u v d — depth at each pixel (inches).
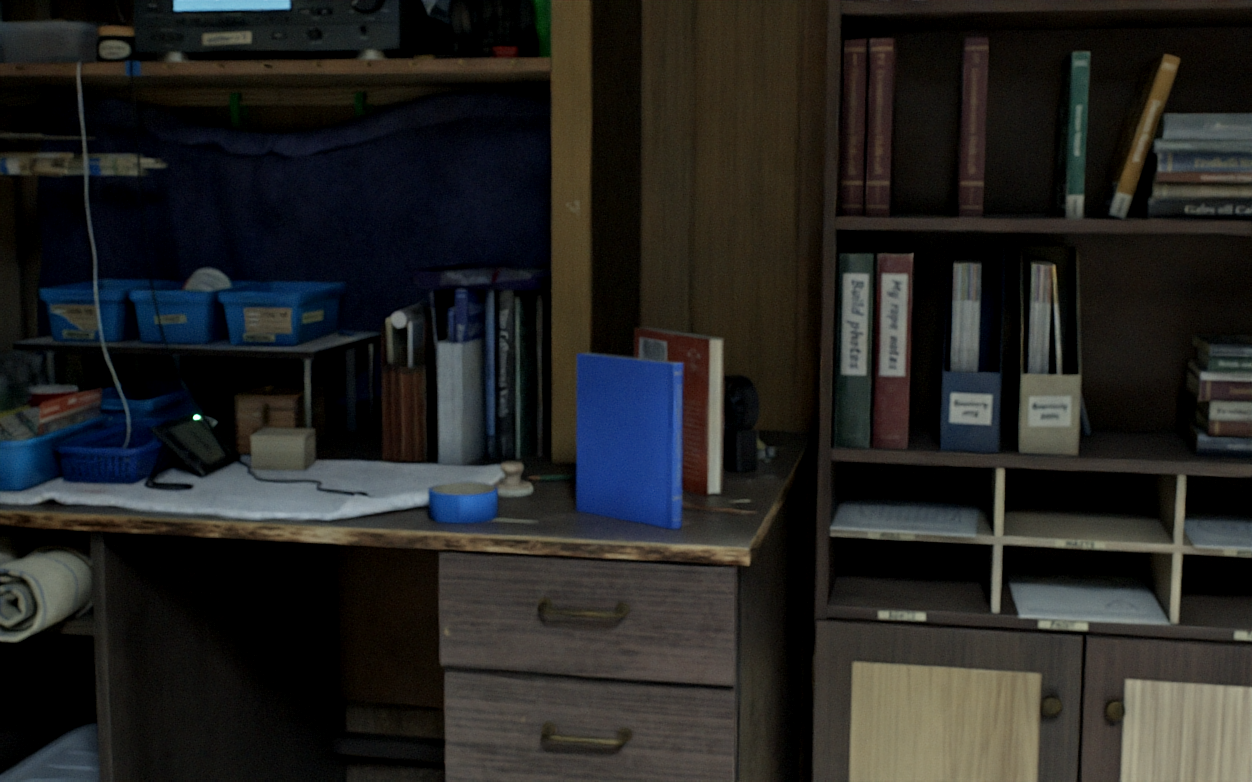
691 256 108.21
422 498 81.73
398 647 113.71
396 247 106.51
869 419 95.17
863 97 93.59
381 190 106.72
